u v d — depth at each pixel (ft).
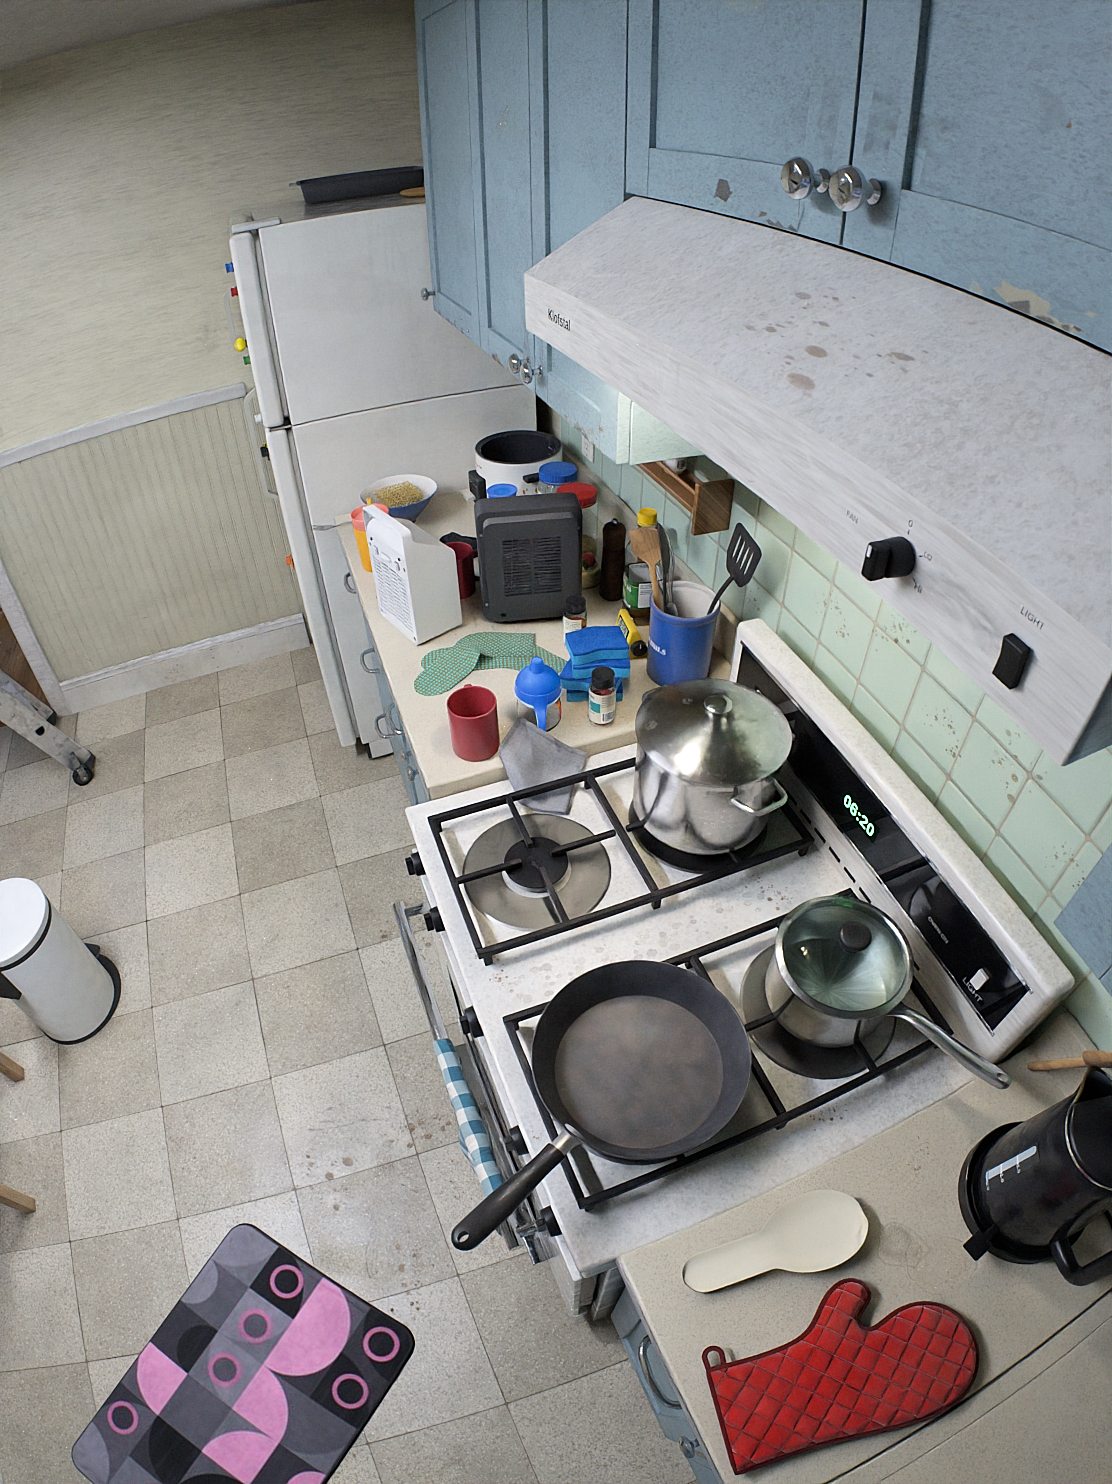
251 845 7.700
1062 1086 2.857
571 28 2.296
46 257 5.660
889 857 3.379
